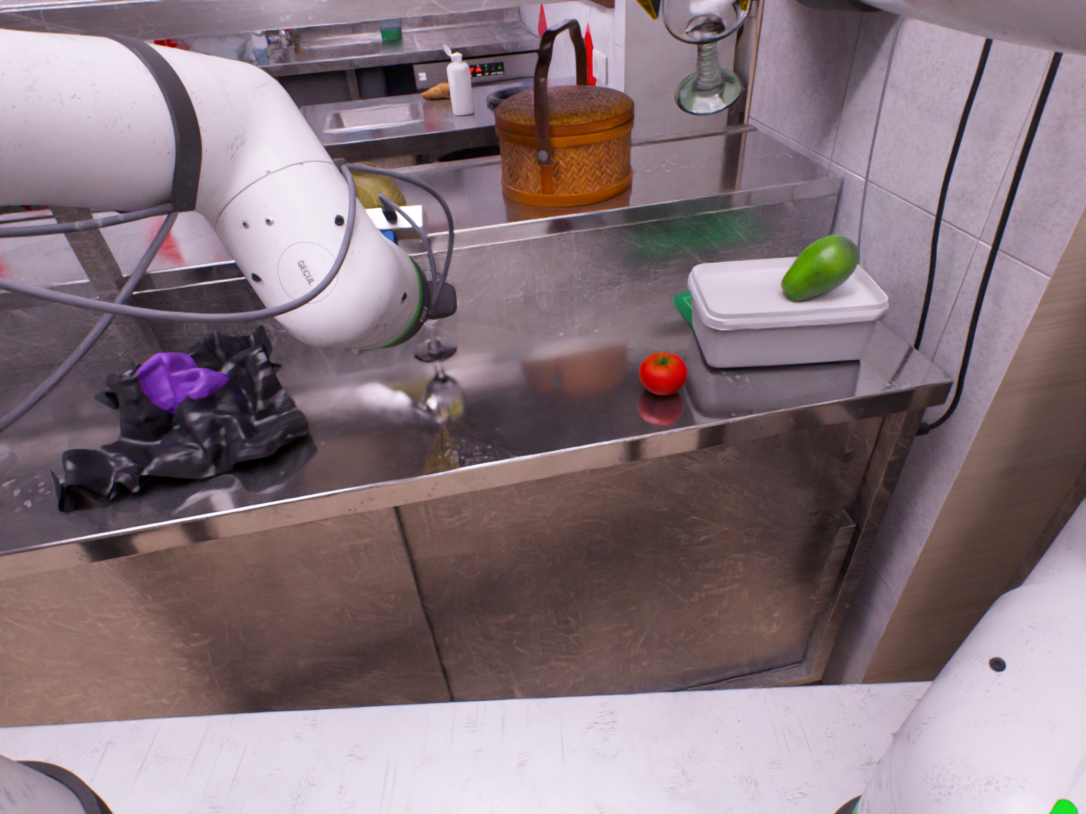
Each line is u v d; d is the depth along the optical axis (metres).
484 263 0.988
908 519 1.023
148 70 0.384
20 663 0.804
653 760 0.553
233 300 0.946
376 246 0.474
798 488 0.939
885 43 0.901
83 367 0.946
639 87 2.033
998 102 0.744
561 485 0.839
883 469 0.907
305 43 3.395
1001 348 0.795
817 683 1.400
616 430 0.758
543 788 0.541
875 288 0.809
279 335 0.985
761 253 1.075
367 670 0.959
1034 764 0.305
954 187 0.824
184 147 0.397
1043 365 0.800
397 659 0.958
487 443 0.754
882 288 0.989
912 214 0.903
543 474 0.751
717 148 1.169
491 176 1.128
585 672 1.131
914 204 0.897
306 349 0.947
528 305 1.010
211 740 0.592
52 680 0.835
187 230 1.012
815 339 0.804
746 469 0.891
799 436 0.872
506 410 0.802
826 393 0.788
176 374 0.767
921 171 0.874
